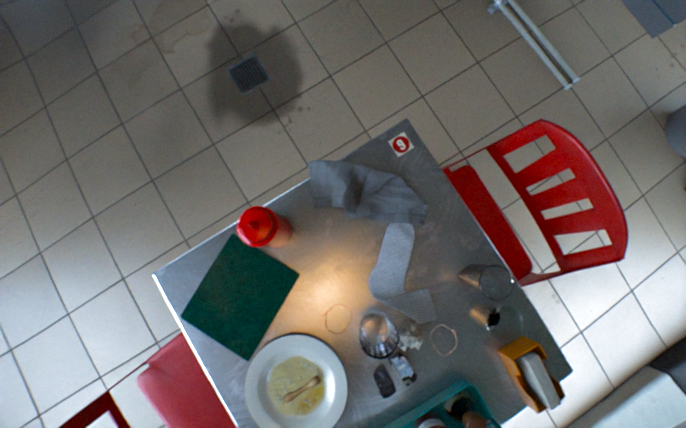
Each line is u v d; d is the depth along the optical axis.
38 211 1.653
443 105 1.736
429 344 0.863
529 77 1.758
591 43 1.789
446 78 1.755
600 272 1.626
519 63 1.769
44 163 1.686
